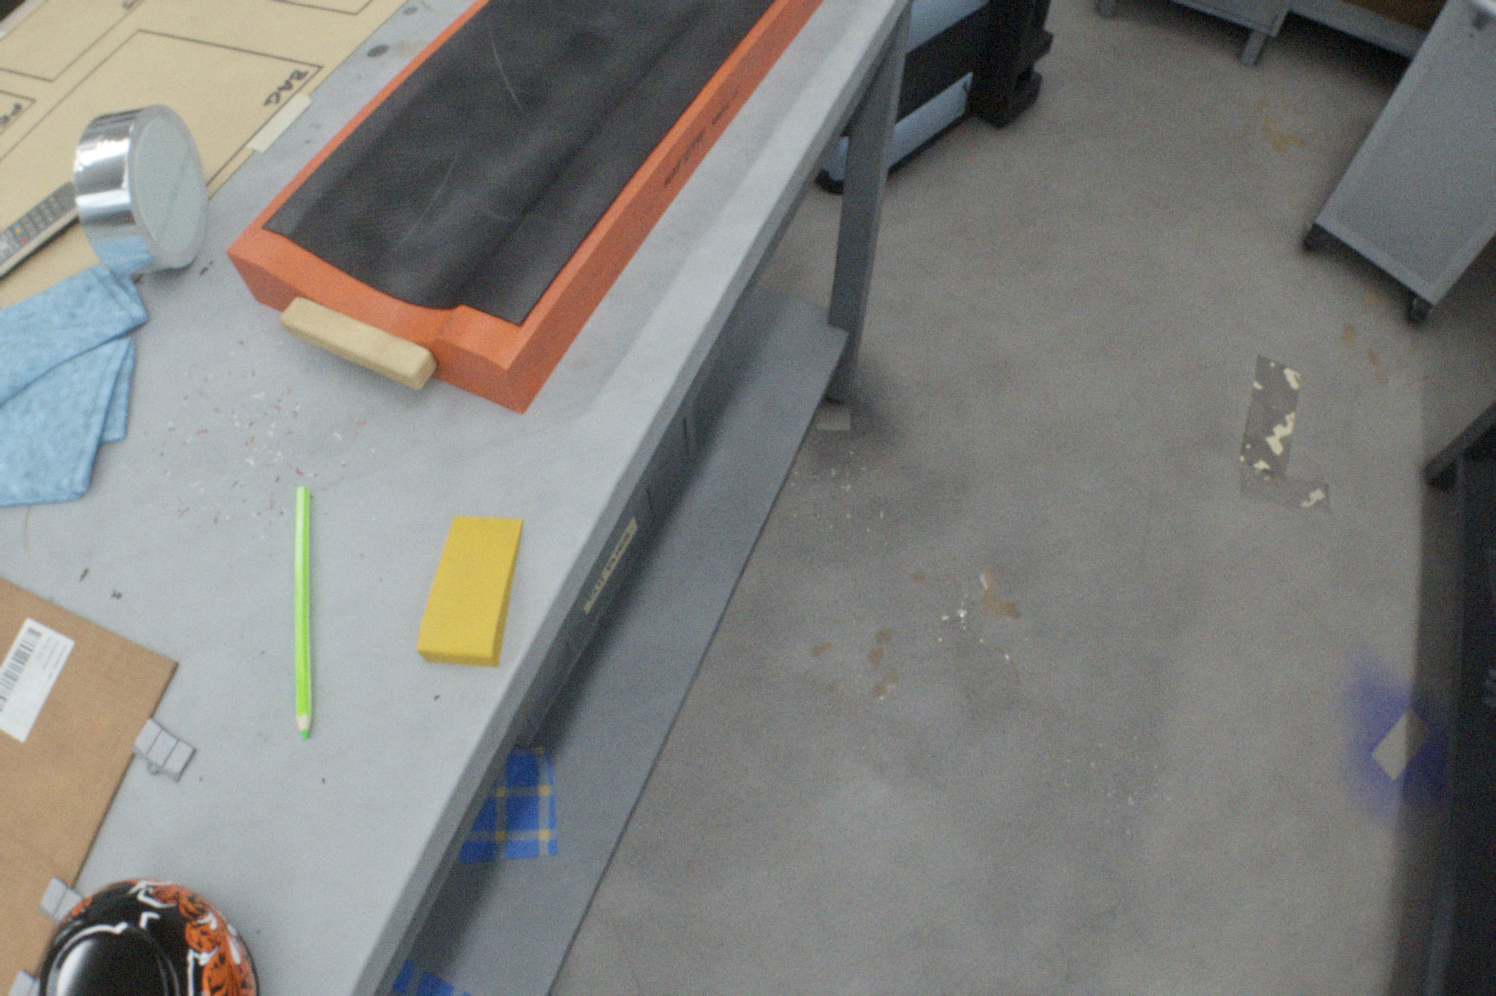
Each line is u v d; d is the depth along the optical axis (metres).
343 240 0.658
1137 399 1.754
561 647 0.668
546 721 1.210
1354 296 1.915
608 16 0.814
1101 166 2.082
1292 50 2.389
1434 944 1.135
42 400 0.614
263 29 0.879
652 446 0.665
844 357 1.603
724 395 1.471
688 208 0.743
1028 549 1.592
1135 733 1.432
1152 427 1.723
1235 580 1.567
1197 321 1.857
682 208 0.743
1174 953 1.258
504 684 0.548
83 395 0.621
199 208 0.719
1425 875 1.300
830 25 0.875
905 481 1.654
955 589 1.554
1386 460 1.700
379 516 0.601
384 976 0.531
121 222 0.614
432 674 0.549
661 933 1.274
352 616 0.566
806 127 0.796
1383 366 1.819
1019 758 1.412
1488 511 1.503
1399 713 1.441
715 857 1.332
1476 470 1.547
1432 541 1.610
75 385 0.624
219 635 0.555
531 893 1.098
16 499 0.593
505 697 0.550
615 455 0.628
